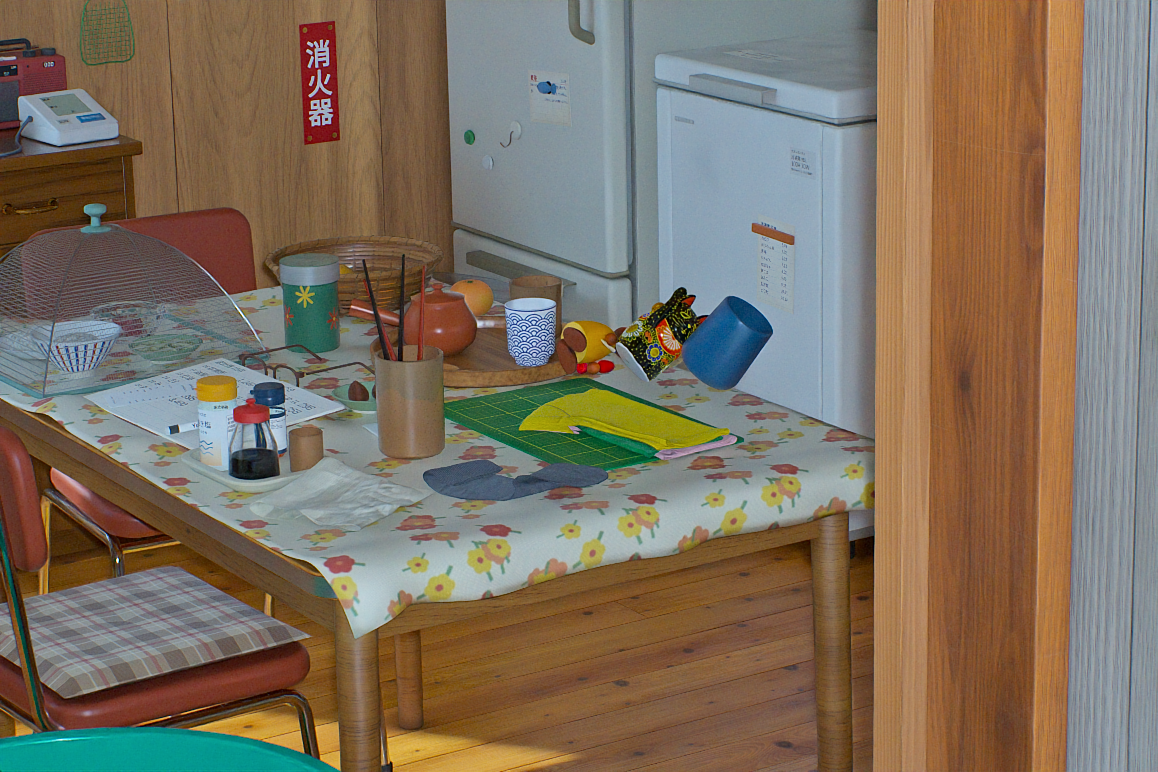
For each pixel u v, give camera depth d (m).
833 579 3.573
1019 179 1.894
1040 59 1.859
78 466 3.831
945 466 2.004
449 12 6.000
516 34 5.792
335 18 5.937
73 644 3.567
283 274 4.024
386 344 3.566
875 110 5.126
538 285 4.041
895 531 2.081
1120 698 2.015
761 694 4.714
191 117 5.812
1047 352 1.904
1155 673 2.029
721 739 4.537
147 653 3.534
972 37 1.911
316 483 3.401
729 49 5.548
